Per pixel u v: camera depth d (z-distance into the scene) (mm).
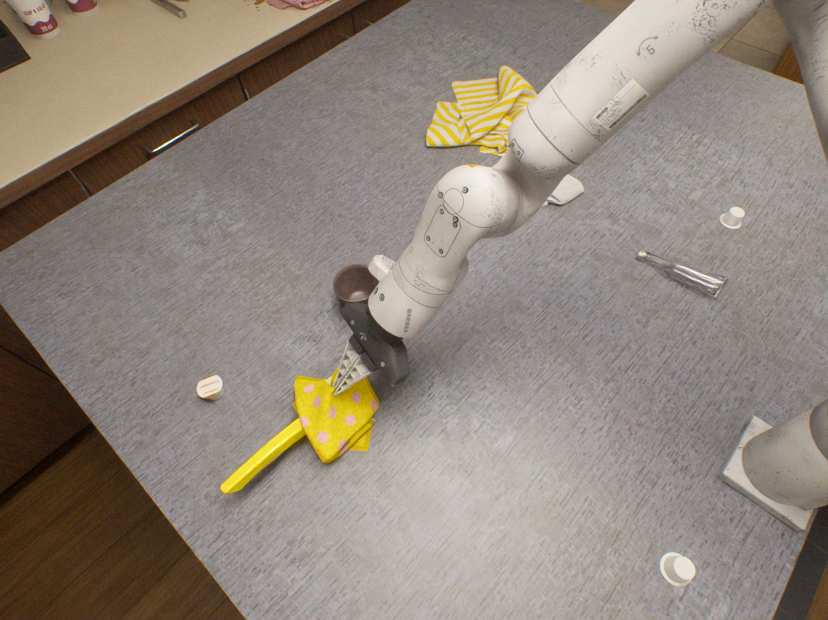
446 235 458
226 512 655
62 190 1057
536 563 612
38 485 1506
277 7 1266
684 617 577
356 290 825
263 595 602
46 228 940
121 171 1132
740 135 1026
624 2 2932
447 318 807
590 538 625
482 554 619
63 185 1053
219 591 1339
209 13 1260
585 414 713
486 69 1177
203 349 789
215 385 726
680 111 1073
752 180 955
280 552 627
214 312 826
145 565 1379
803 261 848
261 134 1072
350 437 673
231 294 845
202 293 848
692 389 729
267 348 786
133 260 892
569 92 380
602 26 1264
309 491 666
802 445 543
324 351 781
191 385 755
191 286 857
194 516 653
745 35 2709
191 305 835
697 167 979
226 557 626
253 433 712
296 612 591
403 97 1128
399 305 519
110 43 1197
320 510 653
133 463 693
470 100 1110
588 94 372
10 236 1029
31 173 962
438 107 1100
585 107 377
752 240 876
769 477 604
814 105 369
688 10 321
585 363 756
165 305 837
